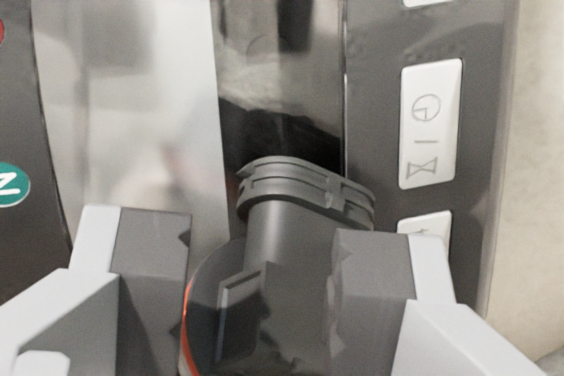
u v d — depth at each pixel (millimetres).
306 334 185
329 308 169
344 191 199
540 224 264
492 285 274
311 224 194
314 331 186
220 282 194
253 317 184
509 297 277
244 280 189
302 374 184
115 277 151
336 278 166
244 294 188
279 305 183
